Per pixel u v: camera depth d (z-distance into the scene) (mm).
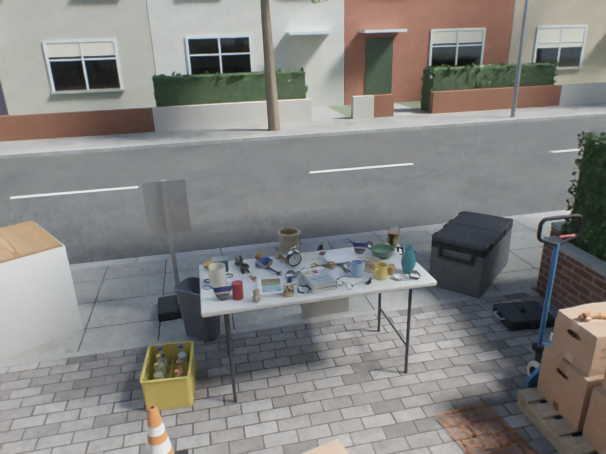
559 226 4237
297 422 3055
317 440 2917
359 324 4064
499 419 3032
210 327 3838
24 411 3215
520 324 3893
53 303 3892
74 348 3861
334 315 4205
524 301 4167
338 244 5618
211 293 3099
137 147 11236
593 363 2639
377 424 3022
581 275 3903
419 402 3191
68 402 3286
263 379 3446
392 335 3903
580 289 3930
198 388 3380
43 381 3493
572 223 4161
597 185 3827
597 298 3764
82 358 3736
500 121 12971
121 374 3543
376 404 3185
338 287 3125
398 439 2904
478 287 4360
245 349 3784
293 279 3215
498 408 3119
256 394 3306
